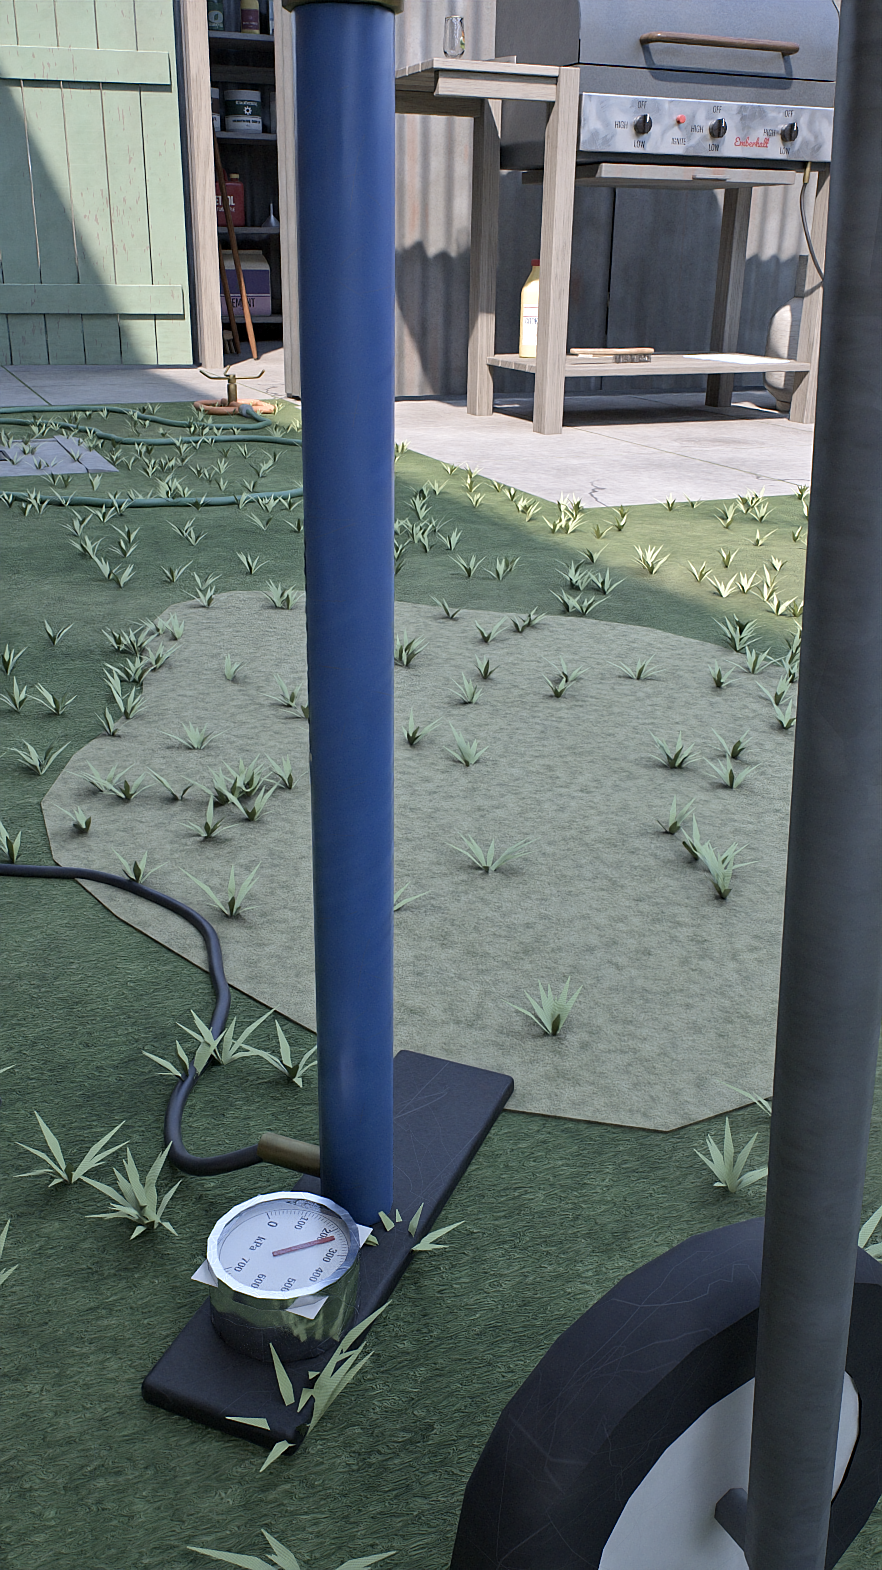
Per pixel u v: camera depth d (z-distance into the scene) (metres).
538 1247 0.605
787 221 4.233
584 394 4.238
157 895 0.912
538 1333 0.557
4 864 0.954
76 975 0.825
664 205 4.051
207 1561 0.458
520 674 1.418
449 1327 0.559
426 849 1.000
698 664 1.461
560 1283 0.584
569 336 4.083
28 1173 0.614
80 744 1.207
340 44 0.414
